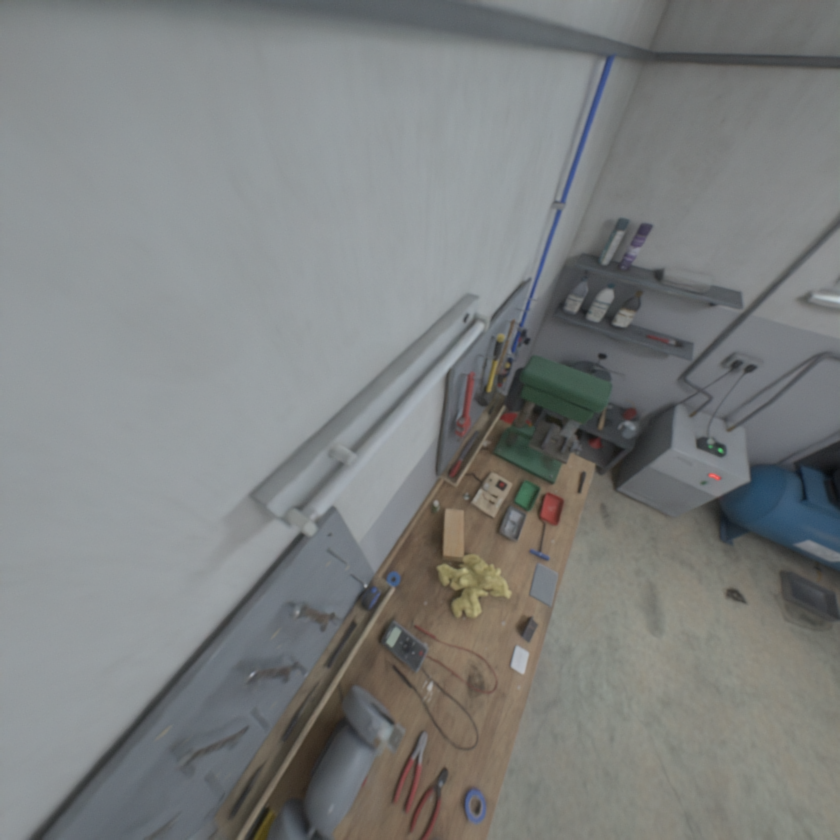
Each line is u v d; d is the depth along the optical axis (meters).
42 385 0.179
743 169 1.349
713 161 1.379
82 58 0.143
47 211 0.153
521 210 0.780
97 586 0.261
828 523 1.750
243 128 0.207
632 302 1.827
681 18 1.187
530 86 0.530
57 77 0.139
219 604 0.420
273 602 0.491
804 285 1.482
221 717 0.514
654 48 1.265
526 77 0.504
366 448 0.471
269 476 0.391
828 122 1.166
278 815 0.751
